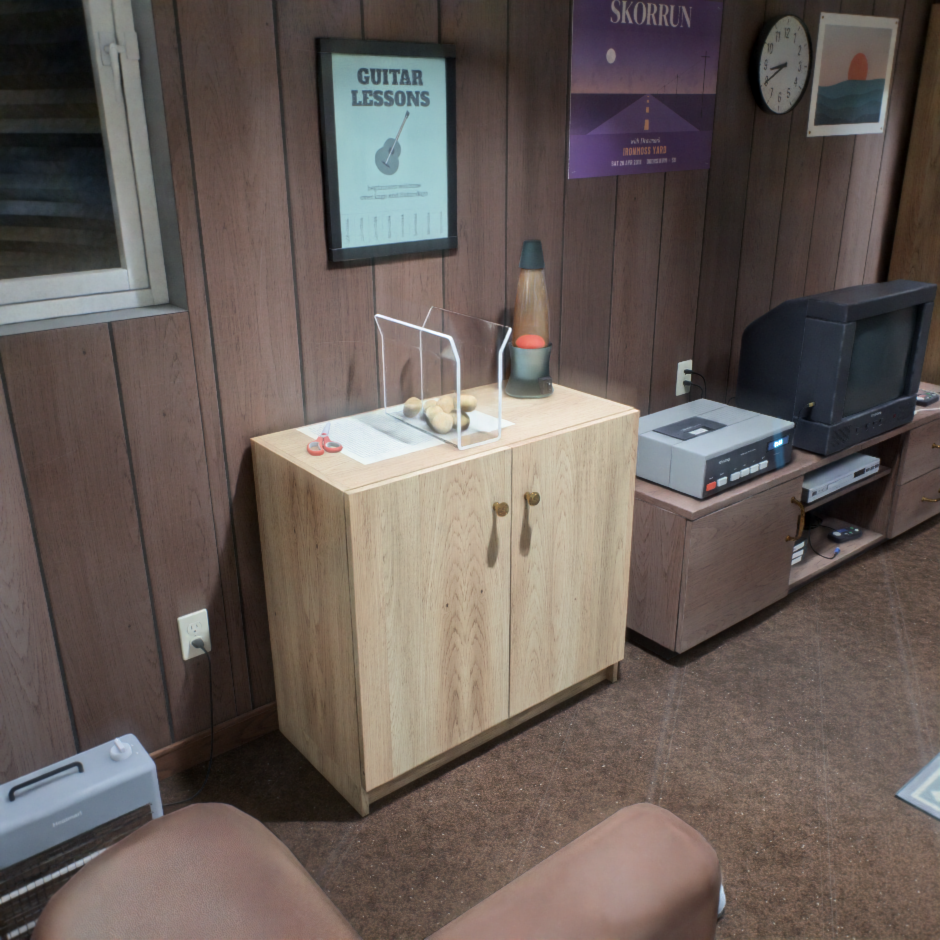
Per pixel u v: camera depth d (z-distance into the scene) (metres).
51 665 1.910
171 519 1.989
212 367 1.949
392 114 2.037
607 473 2.211
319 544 1.883
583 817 2.033
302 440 2.022
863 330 2.695
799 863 1.905
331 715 2.042
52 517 1.823
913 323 2.888
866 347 2.728
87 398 1.801
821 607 2.896
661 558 2.504
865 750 2.242
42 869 1.625
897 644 2.691
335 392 2.164
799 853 1.930
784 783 2.133
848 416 2.788
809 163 3.118
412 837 1.979
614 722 2.351
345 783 2.070
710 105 2.713
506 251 2.378
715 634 2.630
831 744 2.265
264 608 2.211
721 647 2.681
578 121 2.403
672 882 1.118
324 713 2.071
